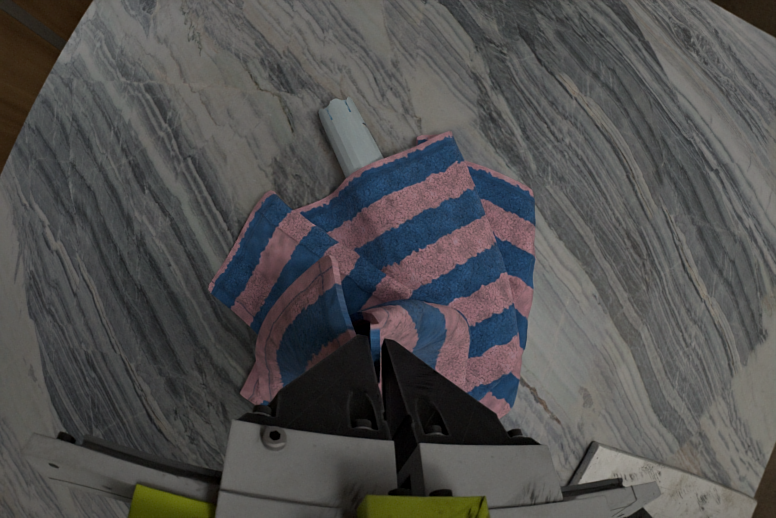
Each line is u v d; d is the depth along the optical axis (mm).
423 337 225
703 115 351
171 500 79
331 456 95
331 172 341
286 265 319
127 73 344
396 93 345
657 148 347
